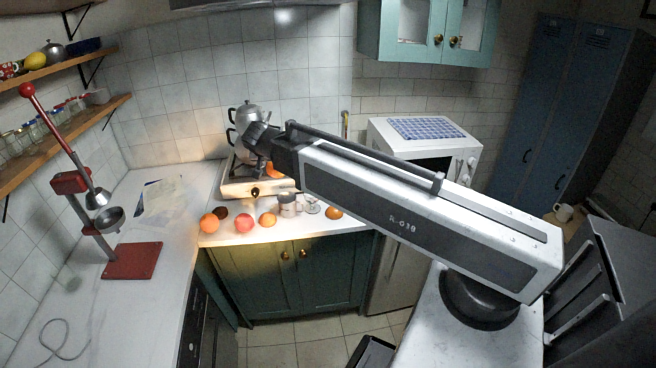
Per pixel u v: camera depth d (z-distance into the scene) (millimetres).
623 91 807
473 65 968
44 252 622
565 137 1111
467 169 1111
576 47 933
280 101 1239
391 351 1084
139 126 1150
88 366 447
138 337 548
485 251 301
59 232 711
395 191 370
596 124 911
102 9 797
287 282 1156
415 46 893
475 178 1814
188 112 1173
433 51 913
